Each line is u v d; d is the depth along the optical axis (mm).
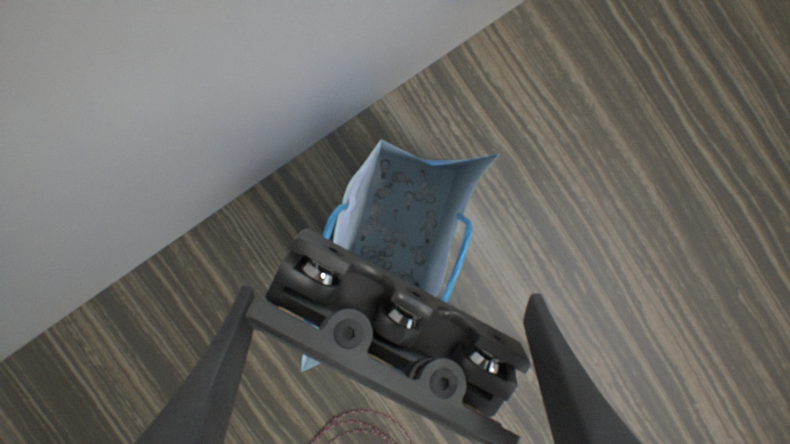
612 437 103
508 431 127
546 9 552
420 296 146
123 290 573
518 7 552
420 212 565
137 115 229
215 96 266
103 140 231
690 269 568
